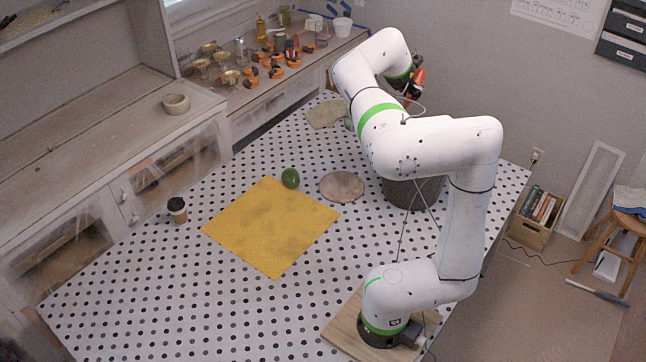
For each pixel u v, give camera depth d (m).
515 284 2.176
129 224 1.724
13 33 1.343
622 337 1.902
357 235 1.526
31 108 1.753
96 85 1.973
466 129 0.872
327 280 1.393
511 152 2.461
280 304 1.333
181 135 1.752
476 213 0.970
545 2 1.868
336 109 2.031
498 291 2.151
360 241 1.506
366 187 1.699
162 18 1.768
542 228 2.210
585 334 1.934
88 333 1.256
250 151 1.878
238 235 1.533
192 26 2.248
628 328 1.933
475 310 2.079
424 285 1.067
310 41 2.488
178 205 1.506
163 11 1.751
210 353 1.215
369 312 1.122
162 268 1.438
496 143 0.878
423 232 1.526
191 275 1.417
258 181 1.734
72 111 1.814
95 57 1.905
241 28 2.552
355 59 1.188
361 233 1.532
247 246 1.497
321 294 1.356
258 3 2.569
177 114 1.746
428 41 2.410
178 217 1.525
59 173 1.512
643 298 2.050
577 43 1.876
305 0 2.805
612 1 1.660
